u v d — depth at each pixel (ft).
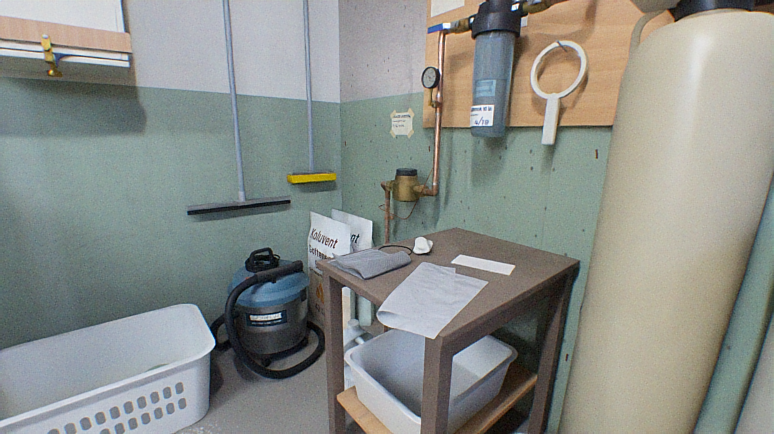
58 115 3.517
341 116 5.737
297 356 4.730
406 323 1.926
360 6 4.911
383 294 2.255
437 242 3.417
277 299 4.187
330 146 5.769
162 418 3.291
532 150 3.230
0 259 3.433
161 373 3.150
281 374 4.170
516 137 3.338
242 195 4.793
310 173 5.378
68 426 2.757
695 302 1.677
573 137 2.922
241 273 4.463
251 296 4.148
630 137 1.780
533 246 3.370
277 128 5.114
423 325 1.882
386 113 4.817
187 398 3.403
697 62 1.485
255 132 4.915
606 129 2.713
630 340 1.868
